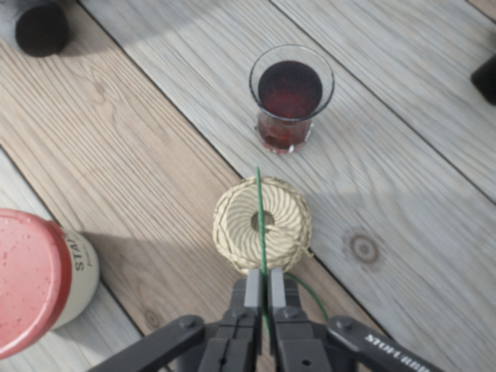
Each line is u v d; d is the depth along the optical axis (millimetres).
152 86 330
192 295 282
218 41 340
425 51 331
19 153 317
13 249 221
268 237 223
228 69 332
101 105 326
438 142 308
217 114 321
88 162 313
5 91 333
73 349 274
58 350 274
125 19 350
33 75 337
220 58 335
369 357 94
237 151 311
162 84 330
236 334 106
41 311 211
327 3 348
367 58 331
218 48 338
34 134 321
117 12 352
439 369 88
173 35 343
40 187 308
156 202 302
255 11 348
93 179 309
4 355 204
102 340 275
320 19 343
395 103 318
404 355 94
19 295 214
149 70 334
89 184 308
